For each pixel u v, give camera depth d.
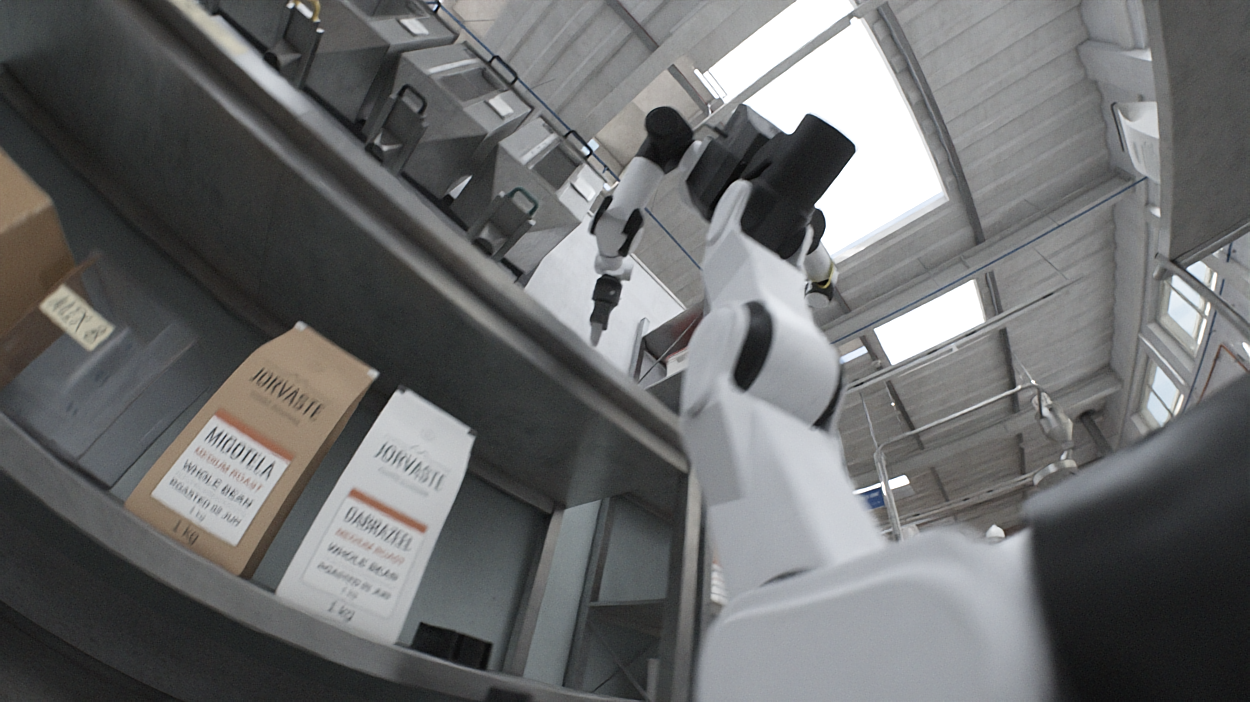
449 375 0.780
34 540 0.280
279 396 0.370
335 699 0.548
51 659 0.203
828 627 0.159
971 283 3.873
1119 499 0.099
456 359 0.741
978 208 3.056
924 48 2.289
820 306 1.240
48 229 0.207
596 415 0.725
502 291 0.611
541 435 0.885
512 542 1.027
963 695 0.095
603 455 0.907
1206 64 0.255
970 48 2.215
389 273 0.611
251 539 0.290
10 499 0.267
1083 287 3.298
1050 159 2.553
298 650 0.548
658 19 2.523
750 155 0.770
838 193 3.510
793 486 0.296
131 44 0.327
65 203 0.439
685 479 0.825
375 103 0.960
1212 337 1.864
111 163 0.478
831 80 2.841
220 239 0.598
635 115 3.890
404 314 0.675
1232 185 0.335
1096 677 0.074
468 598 0.862
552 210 1.132
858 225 3.693
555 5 2.508
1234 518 0.057
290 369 0.396
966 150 2.746
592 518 1.276
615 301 1.222
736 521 0.338
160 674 0.354
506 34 2.677
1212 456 0.072
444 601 0.816
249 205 0.538
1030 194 2.813
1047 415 3.166
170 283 0.608
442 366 0.763
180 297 0.619
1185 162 0.351
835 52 2.682
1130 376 3.379
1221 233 0.391
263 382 0.365
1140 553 0.080
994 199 2.961
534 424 0.857
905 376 4.623
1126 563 0.083
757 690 0.172
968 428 5.152
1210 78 0.263
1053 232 2.707
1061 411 3.089
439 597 0.813
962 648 0.104
